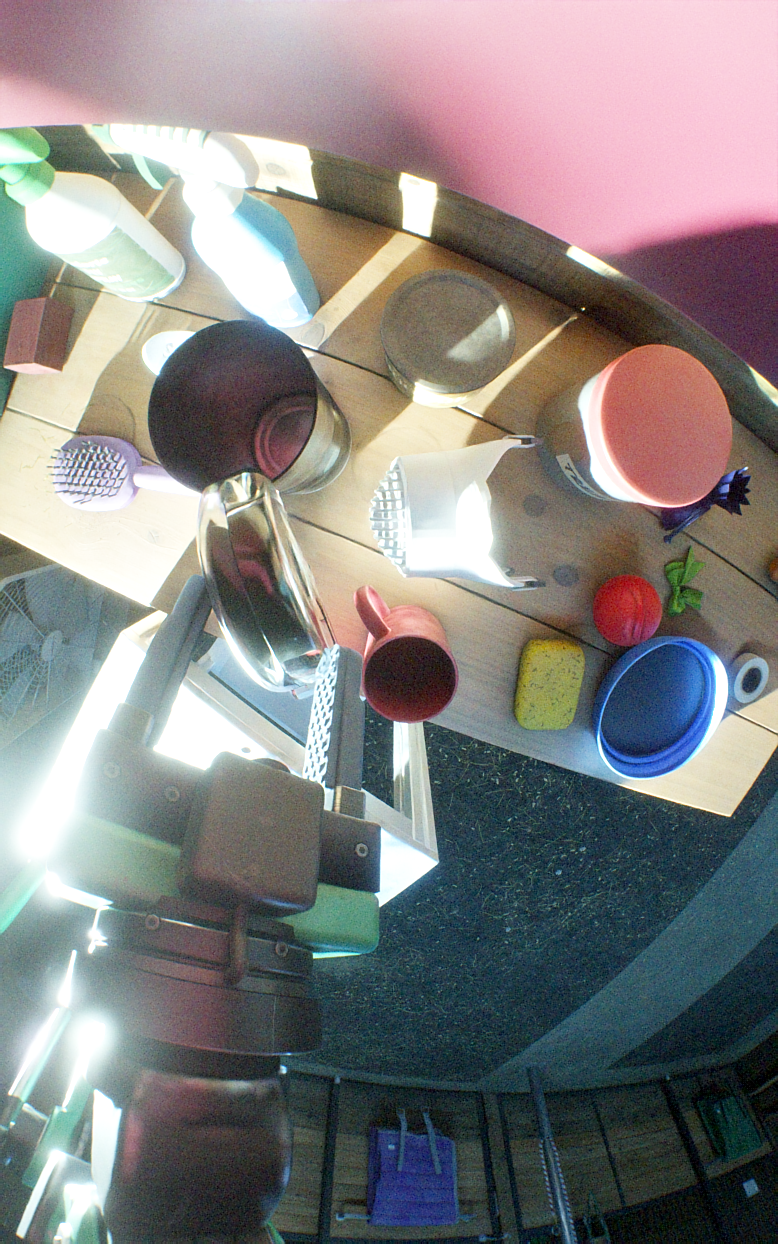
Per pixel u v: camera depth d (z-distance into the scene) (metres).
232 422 0.350
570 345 0.394
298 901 0.074
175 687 0.113
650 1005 2.153
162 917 0.067
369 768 1.533
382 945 1.804
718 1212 1.217
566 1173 1.782
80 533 0.429
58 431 0.398
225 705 0.469
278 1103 0.054
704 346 0.334
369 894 0.100
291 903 0.073
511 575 0.453
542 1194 1.604
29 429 0.395
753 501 0.435
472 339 0.323
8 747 1.262
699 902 1.844
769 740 0.523
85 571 0.440
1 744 0.935
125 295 0.344
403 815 0.544
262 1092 0.054
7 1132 0.103
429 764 1.533
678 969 2.035
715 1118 2.063
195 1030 0.052
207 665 1.225
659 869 1.740
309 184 0.318
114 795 0.079
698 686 0.490
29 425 0.393
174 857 0.079
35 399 0.386
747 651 0.484
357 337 0.390
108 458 0.395
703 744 0.479
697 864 1.753
